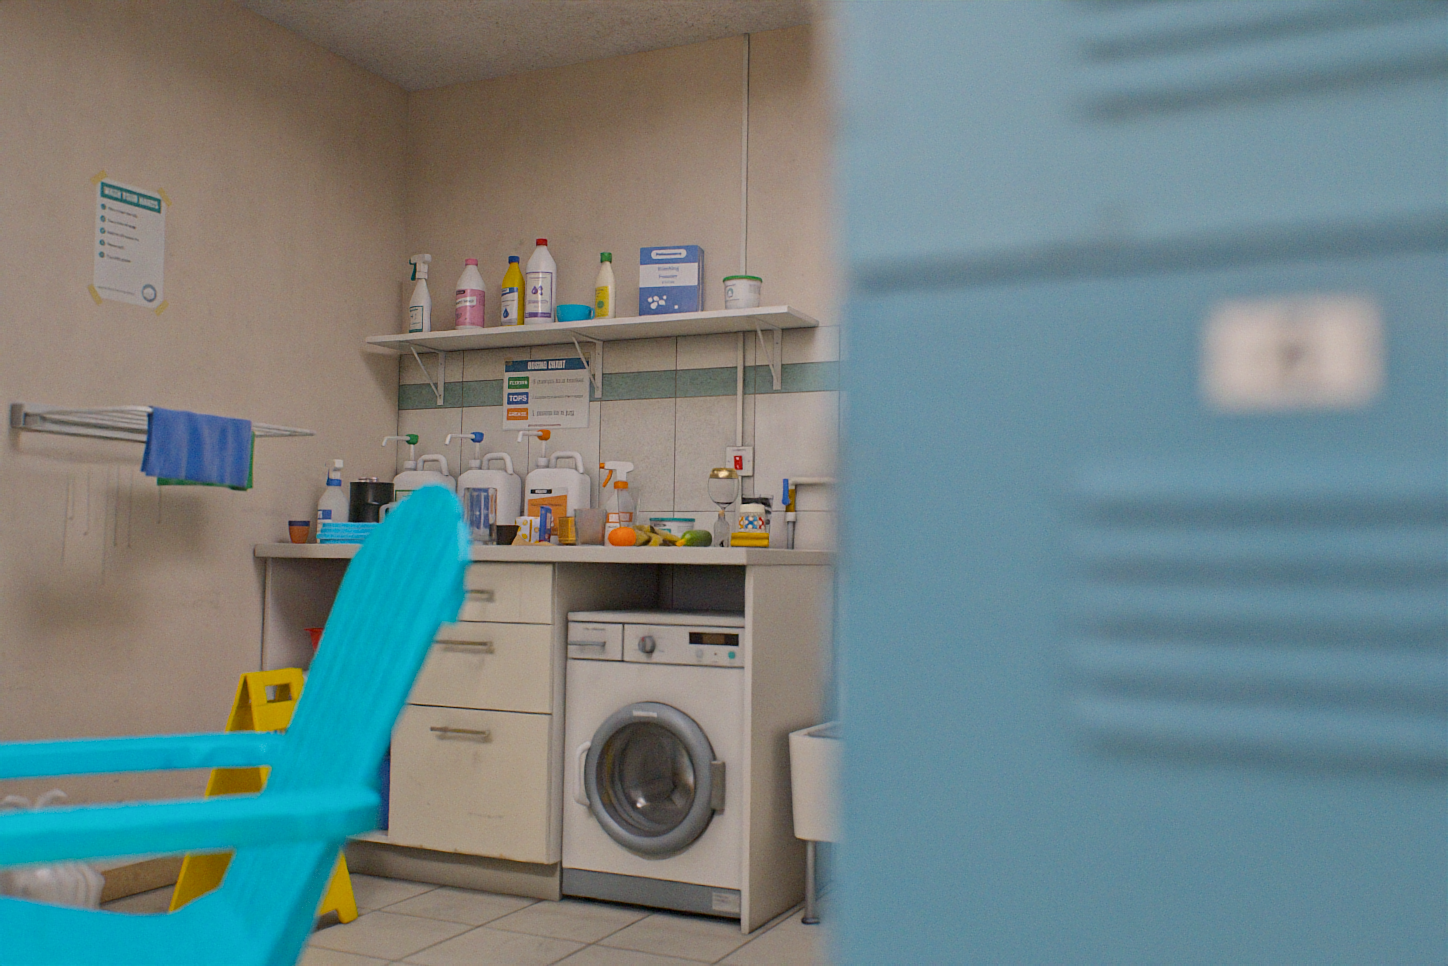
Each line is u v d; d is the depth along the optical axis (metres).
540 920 3.104
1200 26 0.492
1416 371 0.459
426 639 1.651
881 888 0.527
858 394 0.545
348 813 1.516
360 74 4.112
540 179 4.086
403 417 4.236
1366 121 0.471
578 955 2.834
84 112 3.197
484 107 4.196
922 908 0.519
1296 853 0.464
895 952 0.522
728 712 3.122
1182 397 0.491
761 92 3.783
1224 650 0.477
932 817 0.520
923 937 0.518
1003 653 0.512
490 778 3.310
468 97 4.226
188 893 2.980
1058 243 0.514
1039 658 0.506
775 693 3.177
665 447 3.825
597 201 3.992
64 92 3.147
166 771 3.387
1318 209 0.476
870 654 0.535
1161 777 0.485
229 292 3.608
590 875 3.251
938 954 0.515
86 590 3.179
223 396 3.582
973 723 0.516
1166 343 0.495
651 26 3.772
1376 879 0.453
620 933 3.006
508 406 4.065
